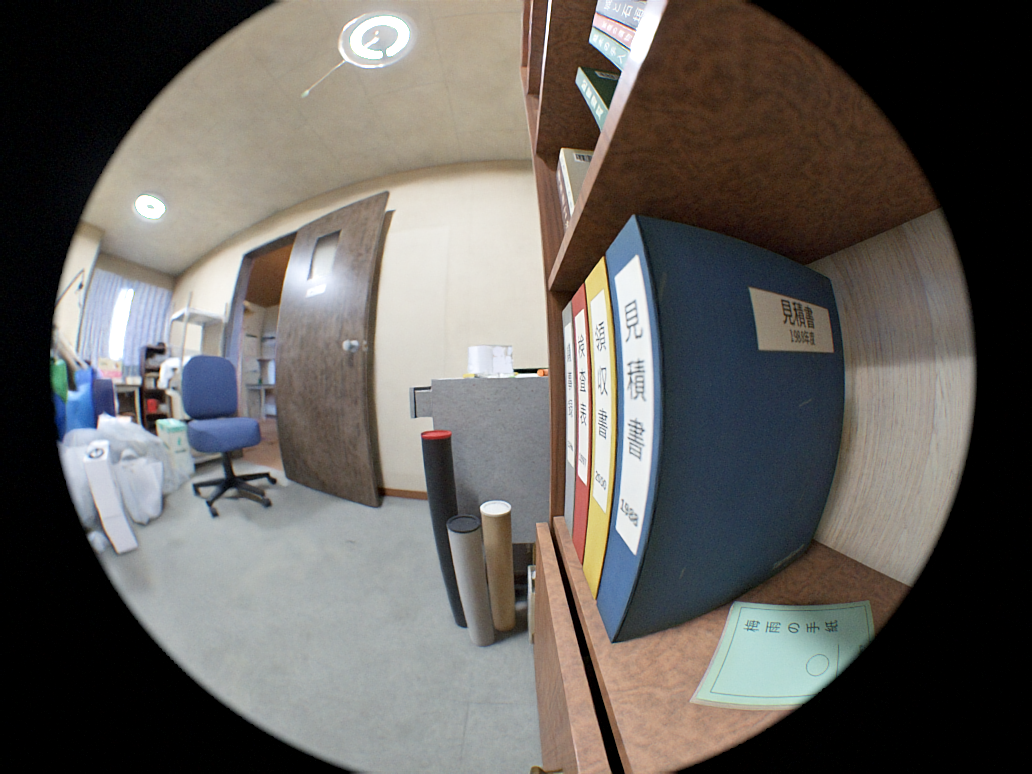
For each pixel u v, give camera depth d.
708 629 0.081
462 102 0.869
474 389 0.562
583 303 0.233
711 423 0.108
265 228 1.421
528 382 0.563
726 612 0.090
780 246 0.144
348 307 1.215
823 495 0.105
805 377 0.110
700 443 0.108
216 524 0.510
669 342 0.110
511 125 1.095
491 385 0.563
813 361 0.110
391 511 1.147
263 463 1.447
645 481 0.117
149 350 1.051
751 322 0.111
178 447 0.729
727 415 0.109
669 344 0.110
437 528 0.460
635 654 0.083
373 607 0.460
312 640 0.238
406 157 1.294
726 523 0.106
